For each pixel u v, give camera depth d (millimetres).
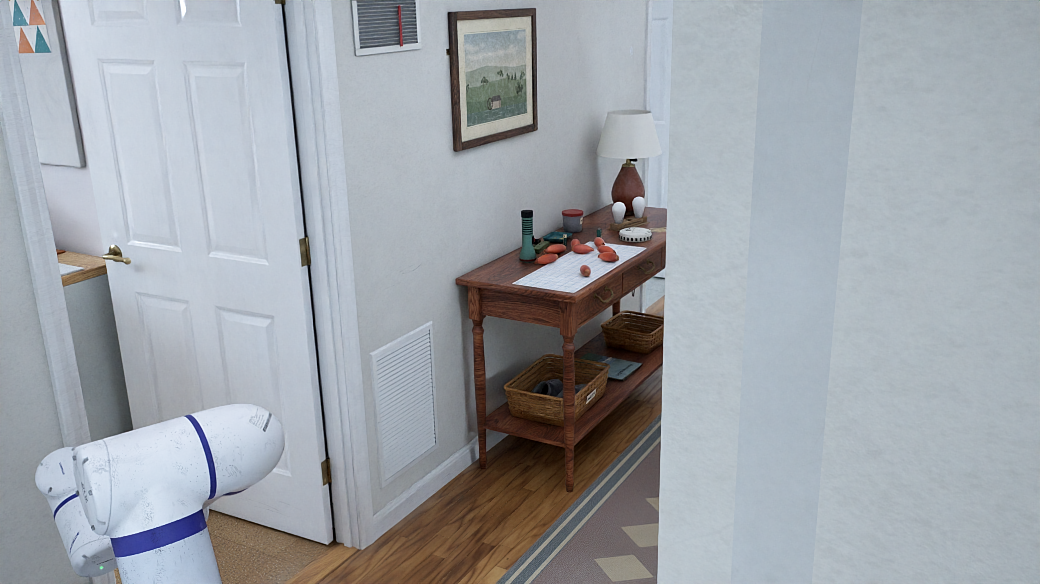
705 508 603
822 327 531
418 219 3264
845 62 486
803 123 505
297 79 2777
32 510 2131
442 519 3401
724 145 530
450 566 3124
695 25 519
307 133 2802
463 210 3506
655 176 5923
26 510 2118
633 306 5119
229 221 3018
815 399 545
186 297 3215
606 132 4237
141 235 3234
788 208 522
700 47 521
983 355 493
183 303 3240
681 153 544
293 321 3012
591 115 4340
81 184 3549
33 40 3403
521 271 3553
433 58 3212
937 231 487
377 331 3148
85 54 3102
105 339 3526
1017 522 509
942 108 470
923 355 508
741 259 544
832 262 518
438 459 3594
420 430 3446
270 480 3284
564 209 4232
